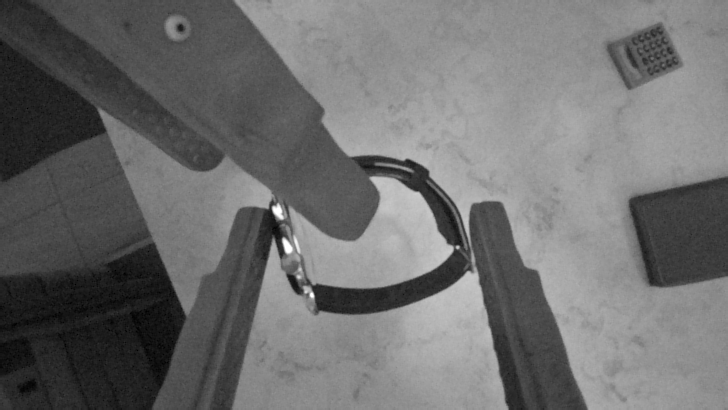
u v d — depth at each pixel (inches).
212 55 2.84
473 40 19.51
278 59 3.22
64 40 4.71
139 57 2.55
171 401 4.48
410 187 6.56
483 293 6.06
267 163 3.42
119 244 53.15
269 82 3.22
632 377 18.18
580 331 18.44
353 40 19.87
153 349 43.17
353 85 19.74
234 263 5.88
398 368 18.85
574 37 19.22
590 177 18.80
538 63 19.25
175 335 43.10
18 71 55.16
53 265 53.55
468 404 18.56
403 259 19.12
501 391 18.50
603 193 18.72
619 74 18.99
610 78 19.00
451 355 18.73
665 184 18.57
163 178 20.07
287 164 3.55
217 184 19.88
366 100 19.66
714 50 18.78
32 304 27.05
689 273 17.62
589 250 18.62
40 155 54.08
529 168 19.00
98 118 53.89
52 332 29.33
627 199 18.64
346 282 19.22
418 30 19.70
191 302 19.63
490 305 5.67
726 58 18.72
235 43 2.92
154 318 43.35
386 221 19.27
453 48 19.54
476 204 6.58
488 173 19.10
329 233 4.57
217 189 19.87
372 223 19.31
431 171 19.27
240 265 5.89
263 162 3.39
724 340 18.03
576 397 4.30
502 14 19.49
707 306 18.16
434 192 6.85
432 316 18.89
